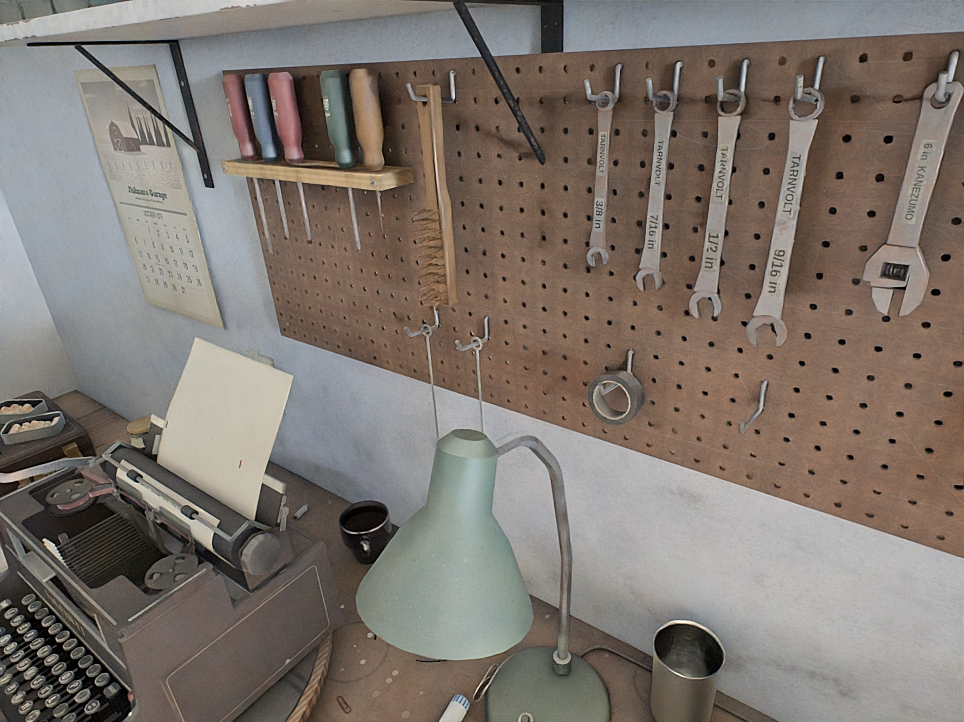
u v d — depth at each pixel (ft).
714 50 1.532
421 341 2.615
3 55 4.078
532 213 2.035
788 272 1.710
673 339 1.912
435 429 2.924
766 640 2.258
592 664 2.621
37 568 2.125
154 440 2.733
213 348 2.621
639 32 1.693
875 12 1.384
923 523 1.685
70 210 4.426
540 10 1.832
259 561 2.125
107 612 1.923
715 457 1.990
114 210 4.012
